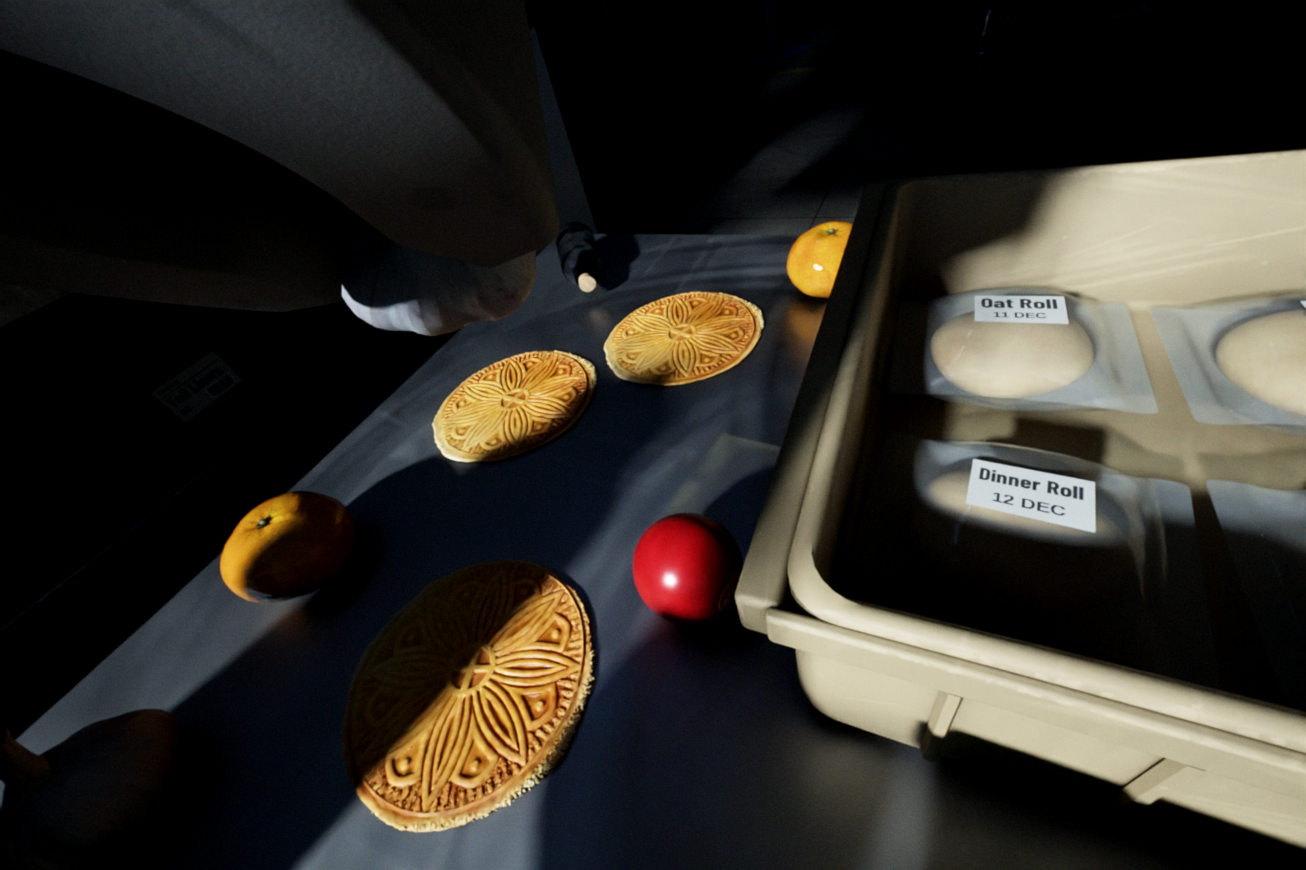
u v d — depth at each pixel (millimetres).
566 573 304
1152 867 184
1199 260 319
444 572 321
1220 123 2212
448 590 308
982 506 214
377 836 232
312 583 309
